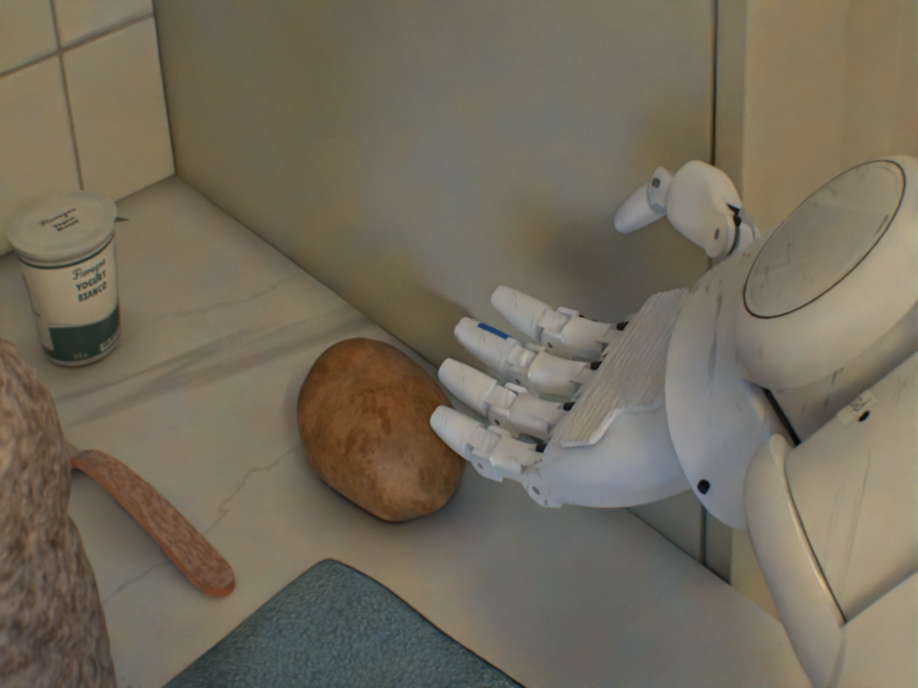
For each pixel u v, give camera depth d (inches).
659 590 30.54
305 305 39.23
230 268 40.82
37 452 20.01
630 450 22.93
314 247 39.81
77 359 37.54
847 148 29.50
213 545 32.40
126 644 30.31
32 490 19.91
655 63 27.83
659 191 25.75
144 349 38.16
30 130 41.47
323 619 29.90
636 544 31.61
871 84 29.23
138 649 30.18
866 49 28.85
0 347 19.37
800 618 16.17
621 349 24.69
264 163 40.58
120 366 37.66
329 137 37.58
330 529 32.55
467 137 33.07
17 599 19.83
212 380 36.96
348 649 29.31
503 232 33.06
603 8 28.49
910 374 16.78
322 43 36.55
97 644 21.82
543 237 32.00
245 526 32.80
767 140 27.21
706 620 29.83
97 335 37.48
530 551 31.64
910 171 18.75
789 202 28.21
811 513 16.63
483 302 34.46
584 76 29.47
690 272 28.76
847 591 16.25
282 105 38.92
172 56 42.95
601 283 30.94
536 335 27.82
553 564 31.30
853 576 16.24
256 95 39.83
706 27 26.58
